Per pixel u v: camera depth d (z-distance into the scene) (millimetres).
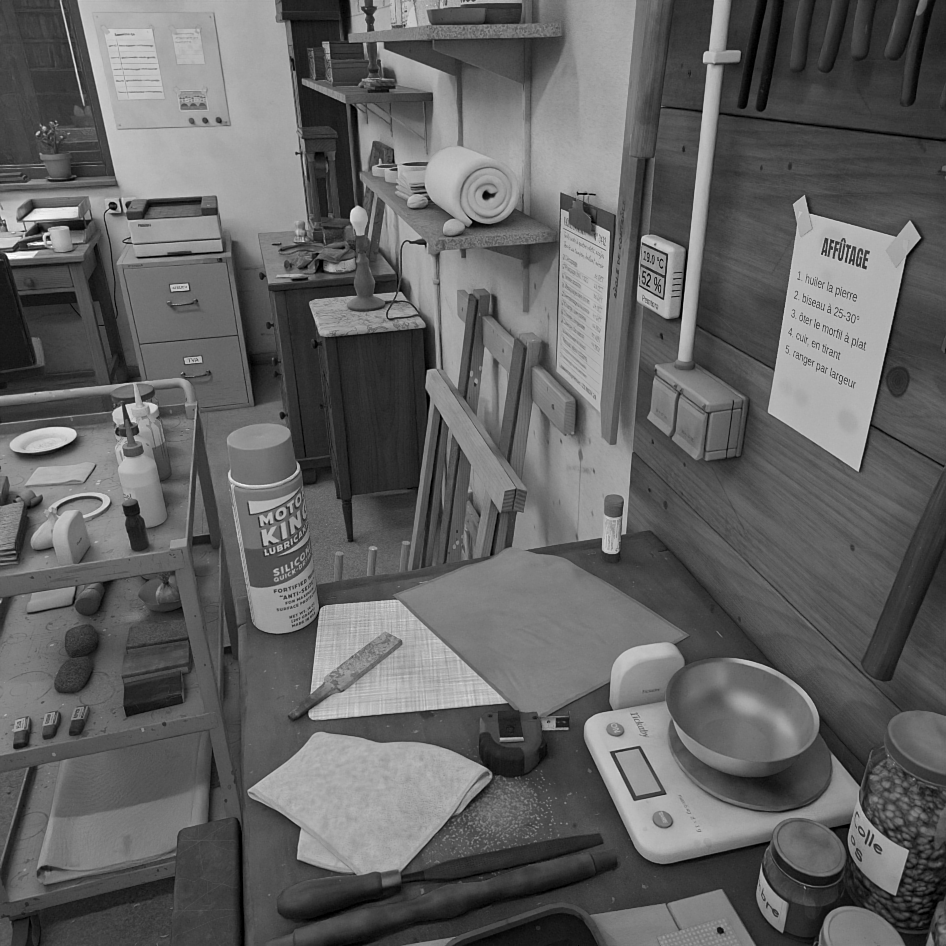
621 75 1185
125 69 3772
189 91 3872
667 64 1016
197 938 674
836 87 742
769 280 874
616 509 1098
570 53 1348
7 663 1637
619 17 1168
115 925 1635
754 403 931
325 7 3430
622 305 1214
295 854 737
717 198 949
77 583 1290
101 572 1293
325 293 2938
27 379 4226
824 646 867
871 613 790
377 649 968
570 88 1367
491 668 943
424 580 1107
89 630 1679
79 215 3625
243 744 859
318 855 730
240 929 685
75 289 3563
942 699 718
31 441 1736
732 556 1022
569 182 1424
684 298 988
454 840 746
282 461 926
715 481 1038
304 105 3605
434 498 2237
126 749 1857
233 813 1576
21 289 3510
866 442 764
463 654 966
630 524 1312
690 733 798
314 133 3242
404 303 2759
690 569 1134
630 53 1150
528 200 1633
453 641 987
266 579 975
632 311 1251
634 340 1258
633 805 747
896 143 684
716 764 740
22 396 1802
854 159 732
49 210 3799
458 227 1442
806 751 789
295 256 3228
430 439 2157
